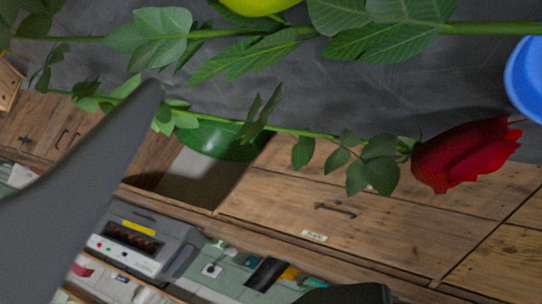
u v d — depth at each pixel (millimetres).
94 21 324
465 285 942
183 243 1536
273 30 196
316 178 1168
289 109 332
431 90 237
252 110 309
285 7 160
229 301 1822
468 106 238
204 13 256
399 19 159
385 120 289
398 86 246
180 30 234
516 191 906
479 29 149
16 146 2073
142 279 2018
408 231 1020
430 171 241
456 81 222
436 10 154
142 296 1958
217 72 232
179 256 1559
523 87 179
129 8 285
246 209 1286
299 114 333
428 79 229
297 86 293
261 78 303
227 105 374
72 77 477
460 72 214
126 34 250
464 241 951
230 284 1829
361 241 1081
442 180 241
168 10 225
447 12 154
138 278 1975
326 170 290
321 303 68
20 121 2075
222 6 198
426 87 237
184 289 1969
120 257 1677
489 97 223
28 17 299
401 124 285
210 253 1905
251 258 1648
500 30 145
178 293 1987
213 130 1805
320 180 1161
